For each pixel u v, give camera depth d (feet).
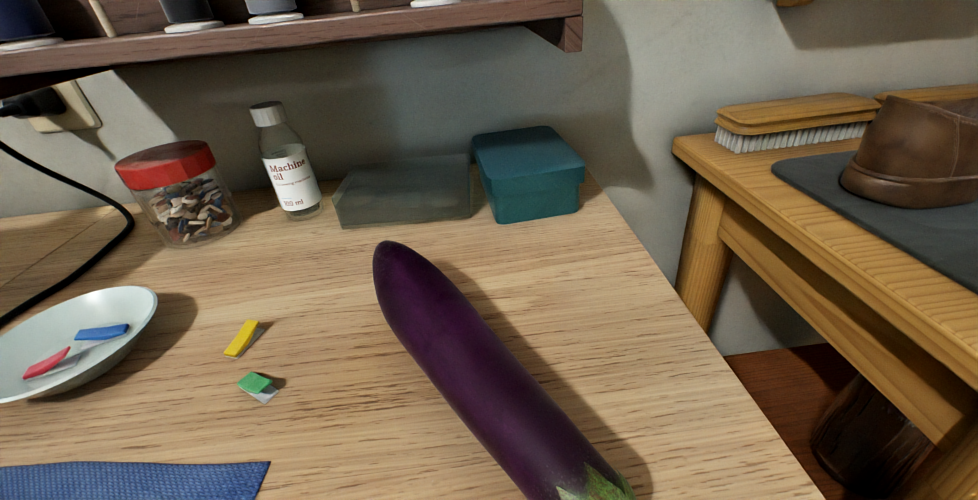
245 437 0.701
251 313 0.977
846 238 0.971
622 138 1.658
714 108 1.622
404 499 0.594
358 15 0.797
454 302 0.752
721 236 1.582
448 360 0.653
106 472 0.666
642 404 0.688
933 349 0.751
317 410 0.734
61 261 1.266
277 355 0.855
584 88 1.536
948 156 0.946
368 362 0.818
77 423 0.756
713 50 1.500
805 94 1.623
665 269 2.059
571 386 0.731
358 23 0.803
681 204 1.856
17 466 0.687
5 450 0.719
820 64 1.563
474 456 0.639
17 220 1.560
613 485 0.465
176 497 0.622
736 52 1.511
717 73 1.548
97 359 0.787
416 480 0.615
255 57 1.383
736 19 1.450
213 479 0.641
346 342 0.870
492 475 0.612
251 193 1.584
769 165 1.331
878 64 1.583
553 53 1.459
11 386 0.802
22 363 0.859
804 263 1.186
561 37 0.878
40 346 0.899
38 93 1.319
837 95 1.474
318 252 1.181
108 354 0.799
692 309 1.844
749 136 1.394
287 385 0.787
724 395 0.689
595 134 1.638
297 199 1.306
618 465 0.608
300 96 1.463
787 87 1.601
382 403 0.735
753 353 1.941
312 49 1.385
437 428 0.684
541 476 0.492
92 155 1.511
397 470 0.630
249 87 1.432
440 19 0.812
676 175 1.772
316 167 1.611
